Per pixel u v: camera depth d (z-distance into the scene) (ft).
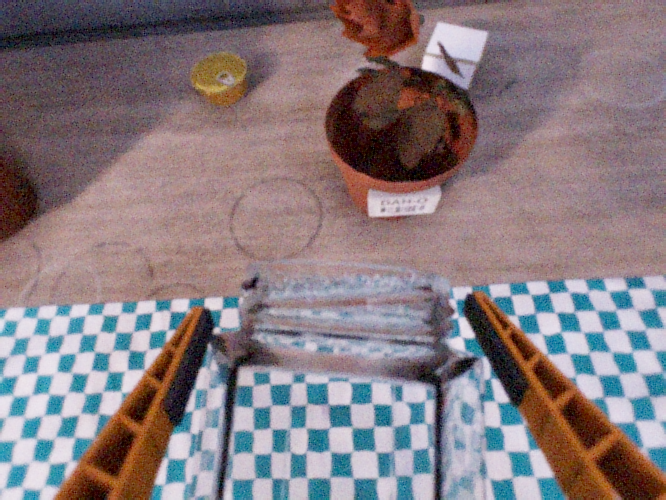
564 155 1.154
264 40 1.519
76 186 1.259
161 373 0.283
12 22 1.589
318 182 1.185
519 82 1.303
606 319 0.927
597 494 0.190
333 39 1.487
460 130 0.930
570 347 0.905
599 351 0.896
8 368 0.997
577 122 1.206
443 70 1.271
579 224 1.048
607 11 1.426
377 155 1.205
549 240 1.034
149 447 0.229
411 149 0.846
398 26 0.514
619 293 0.952
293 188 1.183
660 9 1.406
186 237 1.135
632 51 1.323
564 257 1.009
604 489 0.187
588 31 1.387
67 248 1.152
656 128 1.170
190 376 0.284
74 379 0.969
